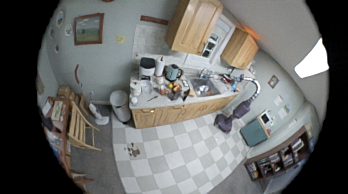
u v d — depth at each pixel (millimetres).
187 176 912
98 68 847
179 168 1014
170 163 1051
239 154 1432
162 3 686
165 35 987
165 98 989
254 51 1440
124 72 1107
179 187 705
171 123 1540
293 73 730
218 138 1723
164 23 863
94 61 752
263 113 1474
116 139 986
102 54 769
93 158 470
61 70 374
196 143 1503
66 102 361
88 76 810
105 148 755
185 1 593
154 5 674
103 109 1224
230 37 1362
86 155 406
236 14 904
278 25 340
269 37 743
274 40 671
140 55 1041
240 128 2167
